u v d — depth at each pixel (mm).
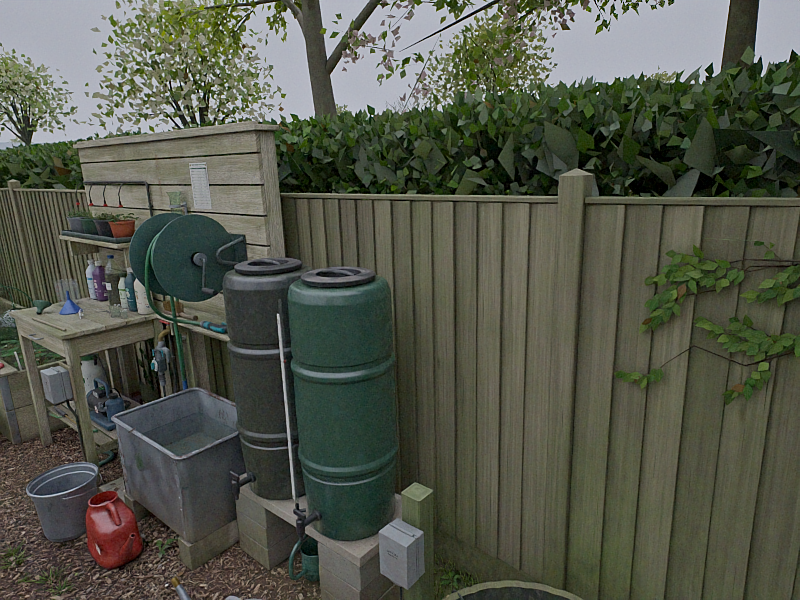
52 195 4261
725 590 1529
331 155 2564
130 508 2590
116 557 2276
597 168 1918
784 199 1253
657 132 1628
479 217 1796
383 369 1782
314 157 2577
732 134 1460
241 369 2014
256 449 2081
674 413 1515
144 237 2274
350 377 1719
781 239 1274
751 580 1485
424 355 2077
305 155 2690
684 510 1562
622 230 1497
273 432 2046
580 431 1722
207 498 2259
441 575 2196
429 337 2037
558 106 1752
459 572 2209
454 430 2054
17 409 3365
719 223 1351
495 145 2041
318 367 1731
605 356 1607
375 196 2062
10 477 3018
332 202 2229
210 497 2270
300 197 2348
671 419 1525
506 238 1746
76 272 4289
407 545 1597
